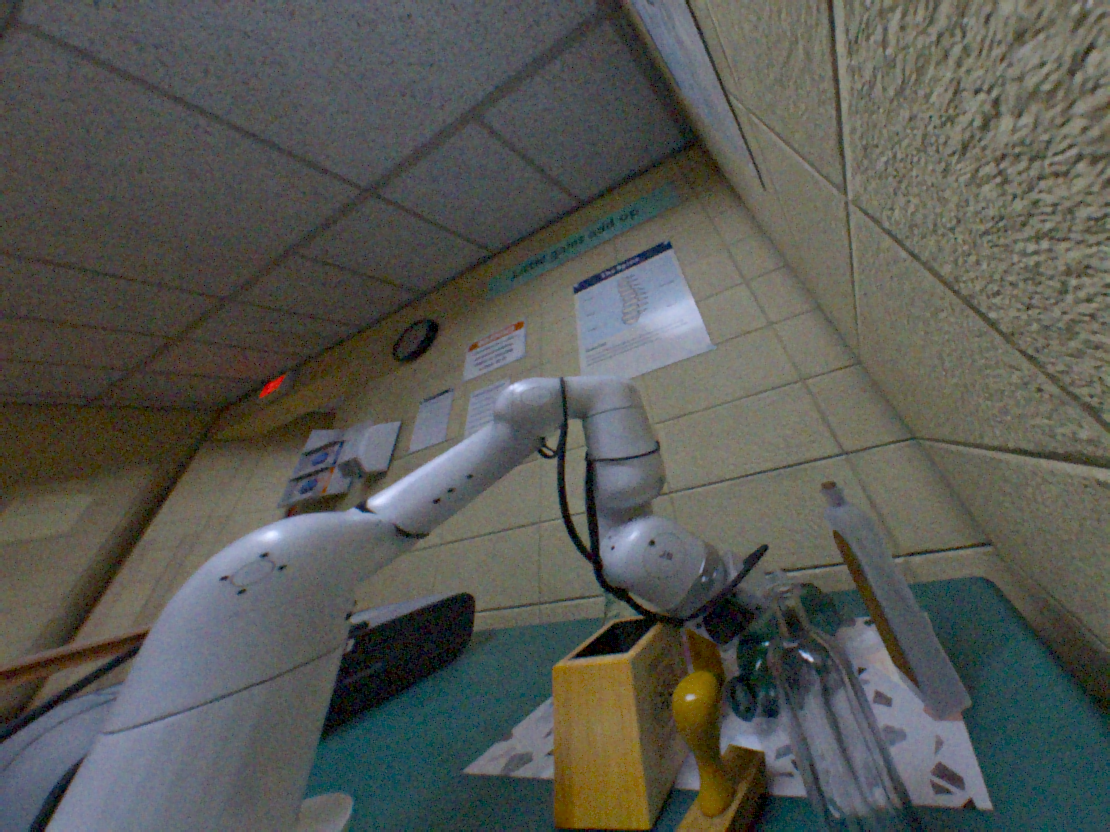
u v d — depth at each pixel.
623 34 0.947
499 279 1.484
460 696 0.411
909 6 0.077
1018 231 0.087
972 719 0.219
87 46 0.756
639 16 0.591
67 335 1.500
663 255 1.061
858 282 0.278
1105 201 0.063
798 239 0.440
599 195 1.436
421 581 0.859
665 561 0.285
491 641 0.574
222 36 0.786
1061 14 0.053
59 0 0.692
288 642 0.180
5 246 1.101
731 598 0.298
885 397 0.594
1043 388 0.119
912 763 0.200
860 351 0.535
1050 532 0.205
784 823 0.185
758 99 0.232
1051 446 0.139
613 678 0.241
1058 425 0.125
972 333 0.145
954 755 0.198
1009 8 0.059
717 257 0.954
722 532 0.607
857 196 0.172
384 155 1.104
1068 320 0.089
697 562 0.298
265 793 0.155
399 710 0.413
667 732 0.239
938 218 0.117
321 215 1.245
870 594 0.274
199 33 0.774
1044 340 0.103
